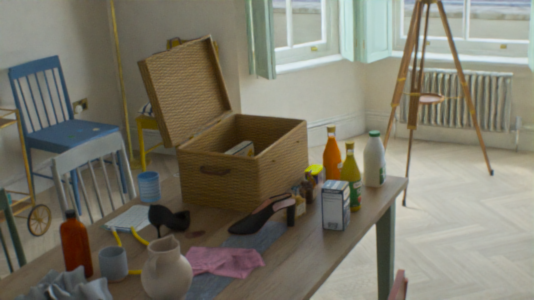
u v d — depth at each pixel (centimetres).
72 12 506.0
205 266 227.5
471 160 508.7
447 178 481.0
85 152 307.3
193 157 267.2
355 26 518.3
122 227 257.8
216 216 263.8
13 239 270.5
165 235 252.0
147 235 252.3
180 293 206.2
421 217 428.4
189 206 273.4
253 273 223.8
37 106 487.3
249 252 232.6
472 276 362.9
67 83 509.6
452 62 524.5
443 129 544.0
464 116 521.9
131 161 534.8
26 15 470.1
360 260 384.1
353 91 559.2
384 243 292.5
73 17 507.4
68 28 504.4
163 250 211.8
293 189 254.0
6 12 455.6
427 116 535.2
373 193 275.6
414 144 544.9
